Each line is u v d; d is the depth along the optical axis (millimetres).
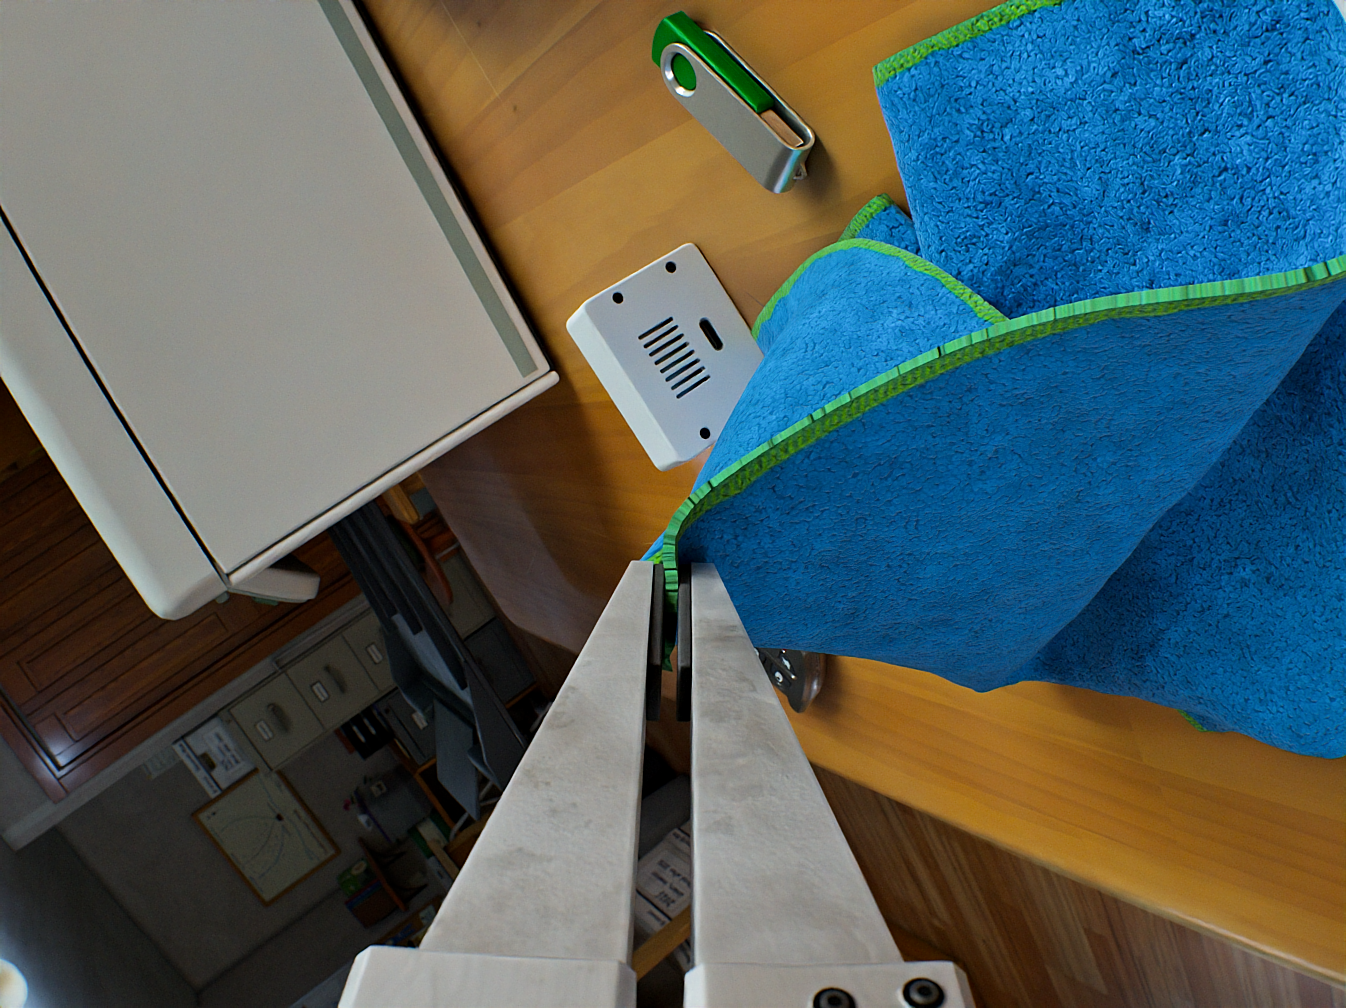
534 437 529
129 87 347
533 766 113
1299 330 136
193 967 4849
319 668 4460
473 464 657
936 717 355
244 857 4962
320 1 379
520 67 327
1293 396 167
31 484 3858
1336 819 220
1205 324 134
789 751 117
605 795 108
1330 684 181
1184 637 212
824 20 214
